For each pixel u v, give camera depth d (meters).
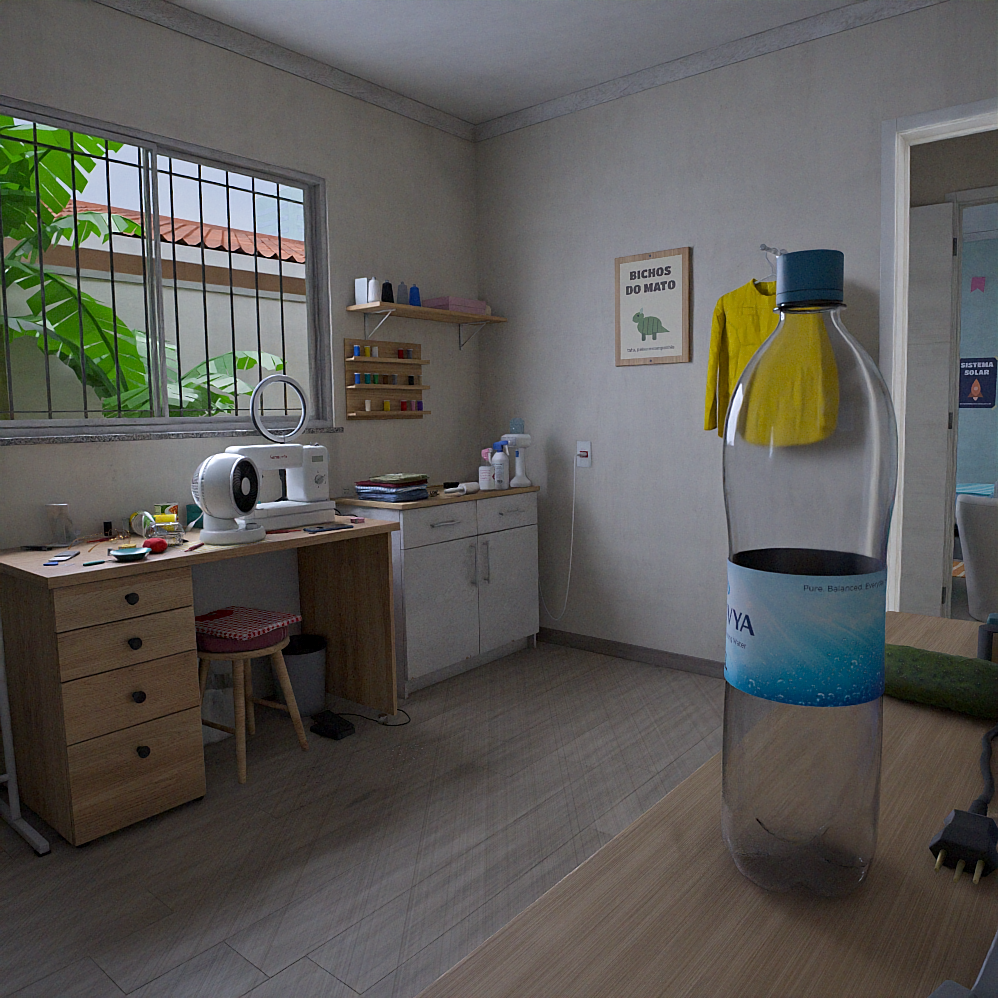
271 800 2.304
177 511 2.637
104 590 2.023
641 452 3.460
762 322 2.929
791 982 0.343
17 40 2.302
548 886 1.858
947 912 0.387
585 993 0.340
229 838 2.092
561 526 3.775
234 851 2.027
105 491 2.589
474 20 2.795
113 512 2.613
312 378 3.277
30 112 2.367
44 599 1.964
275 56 2.977
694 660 3.368
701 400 3.256
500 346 3.923
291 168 3.091
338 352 3.320
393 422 3.583
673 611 3.424
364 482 3.212
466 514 3.330
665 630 3.457
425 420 3.742
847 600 0.381
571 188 3.574
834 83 2.806
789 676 0.389
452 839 2.077
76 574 1.952
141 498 2.686
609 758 2.557
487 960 0.363
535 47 3.016
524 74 3.261
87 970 1.571
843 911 0.392
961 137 3.568
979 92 2.517
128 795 2.093
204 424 2.871
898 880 0.416
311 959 1.609
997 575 3.883
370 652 2.938
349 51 3.016
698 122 3.155
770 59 2.946
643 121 3.312
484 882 1.879
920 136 2.699
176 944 1.656
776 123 2.955
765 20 2.812
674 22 2.827
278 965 1.591
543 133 3.646
